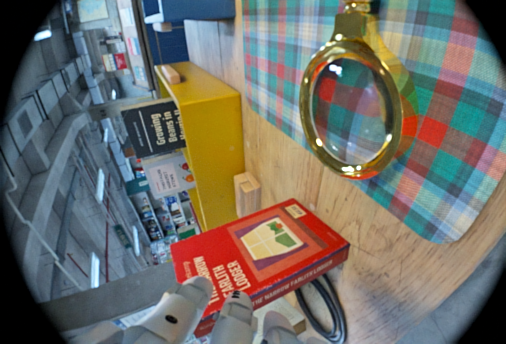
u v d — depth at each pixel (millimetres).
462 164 122
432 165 140
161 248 9938
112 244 7067
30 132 2868
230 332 65
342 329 294
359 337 273
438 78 122
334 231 263
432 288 162
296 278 221
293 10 215
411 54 132
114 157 10242
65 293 3446
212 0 306
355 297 261
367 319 249
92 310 1816
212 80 481
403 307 194
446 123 125
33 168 3539
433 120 132
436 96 126
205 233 281
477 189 117
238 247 255
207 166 450
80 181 5970
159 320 54
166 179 740
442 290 154
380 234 202
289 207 313
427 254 161
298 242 253
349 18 140
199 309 71
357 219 225
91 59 10226
